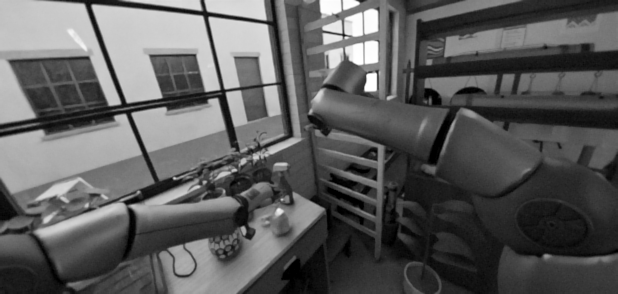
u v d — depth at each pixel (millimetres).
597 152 2305
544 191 125
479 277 999
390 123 219
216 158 1050
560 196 119
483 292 1005
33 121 546
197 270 597
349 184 1454
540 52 661
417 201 1138
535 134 2240
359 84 318
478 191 159
